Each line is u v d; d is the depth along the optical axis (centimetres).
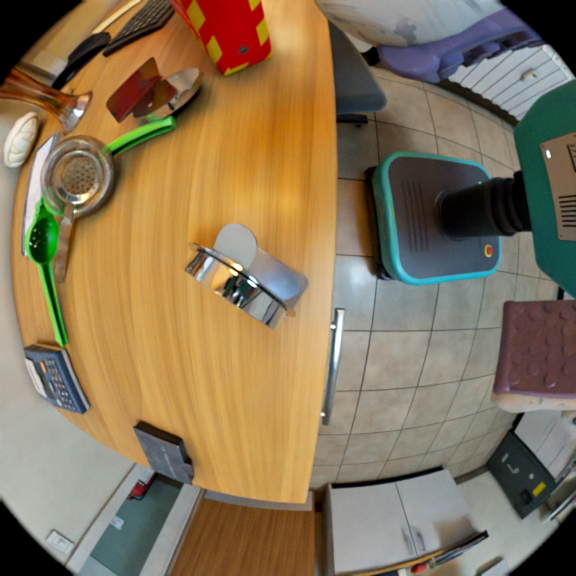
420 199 58.8
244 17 6.5
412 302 89.1
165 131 14.1
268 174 14.8
